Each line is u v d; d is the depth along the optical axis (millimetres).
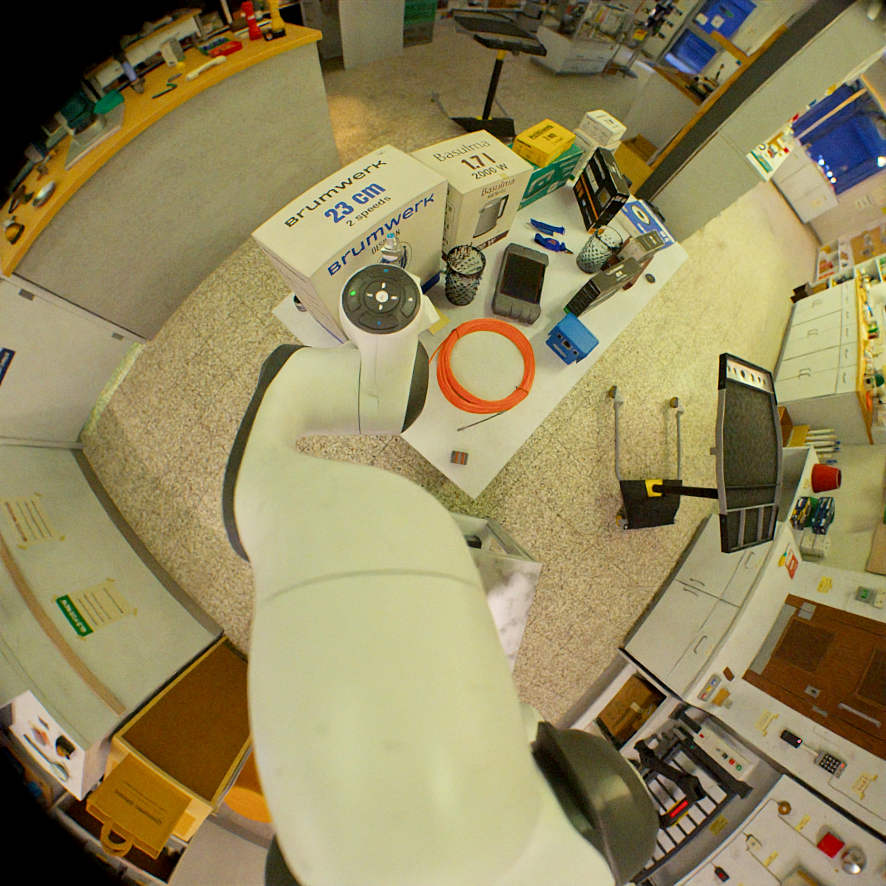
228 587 1006
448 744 55
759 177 1037
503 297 620
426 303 395
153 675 490
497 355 655
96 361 586
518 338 655
